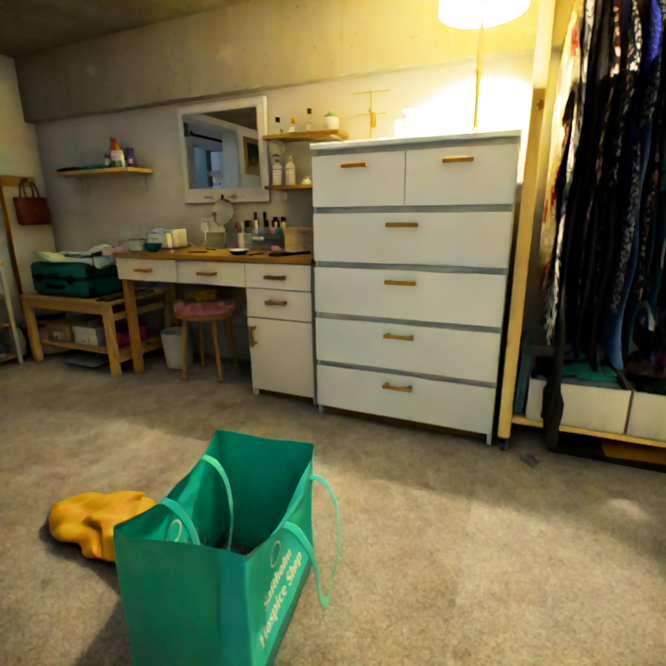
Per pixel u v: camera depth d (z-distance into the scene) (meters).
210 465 1.173
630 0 1.266
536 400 1.632
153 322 3.103
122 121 2.769
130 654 0.949
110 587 1.122
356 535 1.298
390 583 1.128
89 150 2.940
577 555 1.210
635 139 1.384
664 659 0.922
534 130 1.410
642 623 1.005
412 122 1.862
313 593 1.100
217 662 0.814
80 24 2.417
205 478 1.159
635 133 1.388
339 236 1.805
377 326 1.839
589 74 1.365
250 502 1.227
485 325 1.661
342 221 1.784
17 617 1.038
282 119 2.343
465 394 1.761
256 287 2.112
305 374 2.126
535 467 1.630
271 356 2.180
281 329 2.116
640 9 1.263
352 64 2.064
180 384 2.464
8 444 1.832
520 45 1.784
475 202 1.566
